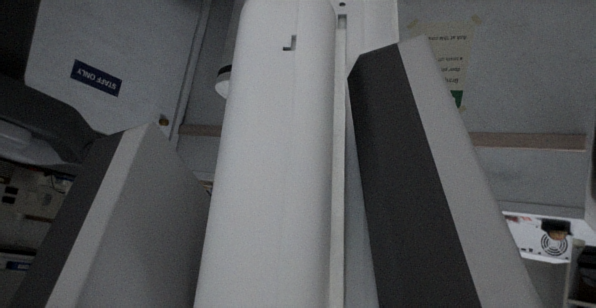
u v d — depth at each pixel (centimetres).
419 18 180.7
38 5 80.6
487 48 164.7
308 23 5.2
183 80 232.0
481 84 162.7
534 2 160.6
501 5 166.0
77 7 191.5
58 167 379.0
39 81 181.7
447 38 172.9
